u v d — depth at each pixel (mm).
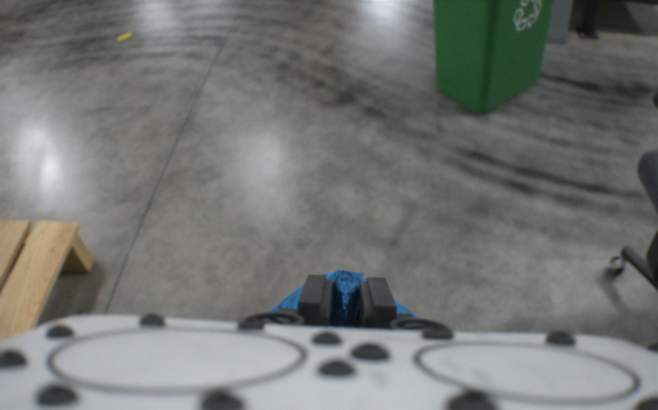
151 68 2178
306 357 58
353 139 1729
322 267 1395
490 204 1485
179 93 2019
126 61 2250
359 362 57
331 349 64
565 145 1621
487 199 1499
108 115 1976
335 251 1427
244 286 1376
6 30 2759
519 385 50
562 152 1601
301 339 70
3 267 1305
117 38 2421
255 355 59
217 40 2275
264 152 1728
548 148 1618
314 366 55
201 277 1408
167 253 1476
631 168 1525
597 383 52
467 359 61
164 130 1867
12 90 2235
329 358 59
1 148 1925
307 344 66
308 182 1614
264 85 1991
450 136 1697
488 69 1616
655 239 770
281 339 68
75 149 1854
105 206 1631
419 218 1477
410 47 2082
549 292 1268
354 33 2195
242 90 1984
